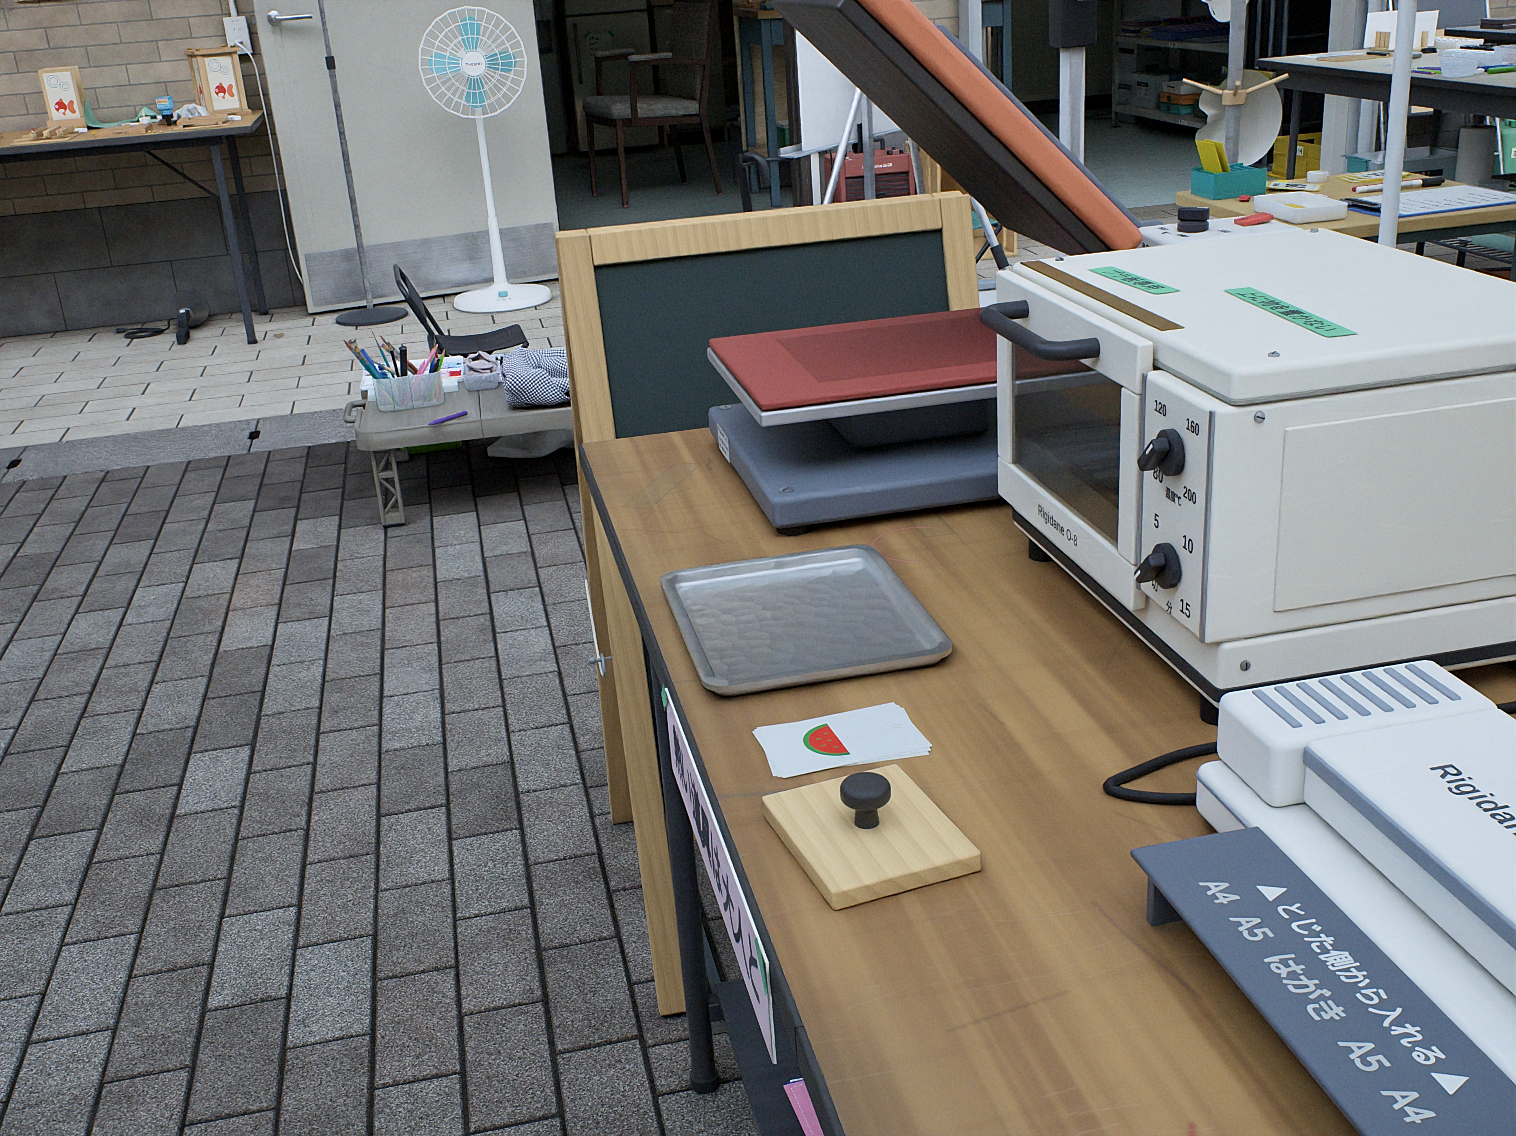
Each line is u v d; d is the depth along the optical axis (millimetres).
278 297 5705
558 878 2064
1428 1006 603
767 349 1348
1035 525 1075
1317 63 4463
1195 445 826
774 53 7369
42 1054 1794
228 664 2779
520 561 3157
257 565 3237
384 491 3636
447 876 2087
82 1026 1837
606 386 1674
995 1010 670
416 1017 1811
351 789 2325
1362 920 657
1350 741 720
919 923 733
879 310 1727
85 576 3243
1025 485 1083
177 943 1983
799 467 1264
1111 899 740
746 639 1039
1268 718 746
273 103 5268
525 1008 1813
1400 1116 549
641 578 1157
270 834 2225
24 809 2341
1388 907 663
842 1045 656
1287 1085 616
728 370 1322
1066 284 1000
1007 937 718
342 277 5541
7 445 4225
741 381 1265
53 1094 1728
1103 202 1189
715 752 901
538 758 2377
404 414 3411
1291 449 815
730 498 1310
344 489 3680
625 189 7356
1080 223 1196
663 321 1683
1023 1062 639
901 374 1243
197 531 3461
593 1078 1693
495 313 5383
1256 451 813
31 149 4793
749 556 1184
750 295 1698
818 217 1694
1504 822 649
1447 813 659
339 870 2119
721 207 7207
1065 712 918
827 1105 624
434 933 1966
